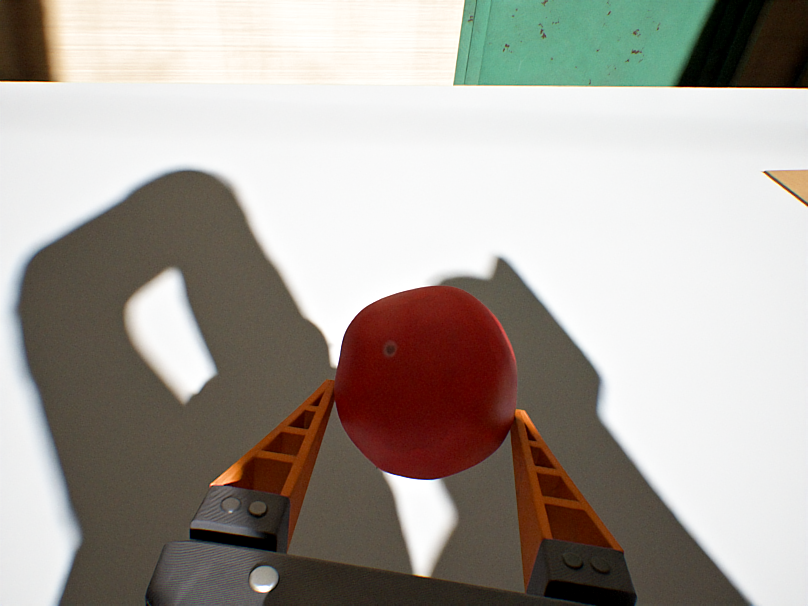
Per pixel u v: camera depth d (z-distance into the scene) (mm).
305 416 187
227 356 479
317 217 643
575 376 494
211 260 572
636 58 1587
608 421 460
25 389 439
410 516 386
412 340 177
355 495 395
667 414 470
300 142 773
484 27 1435
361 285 561
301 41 1317
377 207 668
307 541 368
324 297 544
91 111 792
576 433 449
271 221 630
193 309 518
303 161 735
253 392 454
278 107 849
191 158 718
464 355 175
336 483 400
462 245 625
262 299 535
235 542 136
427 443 177
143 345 481
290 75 1358
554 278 594
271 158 734
